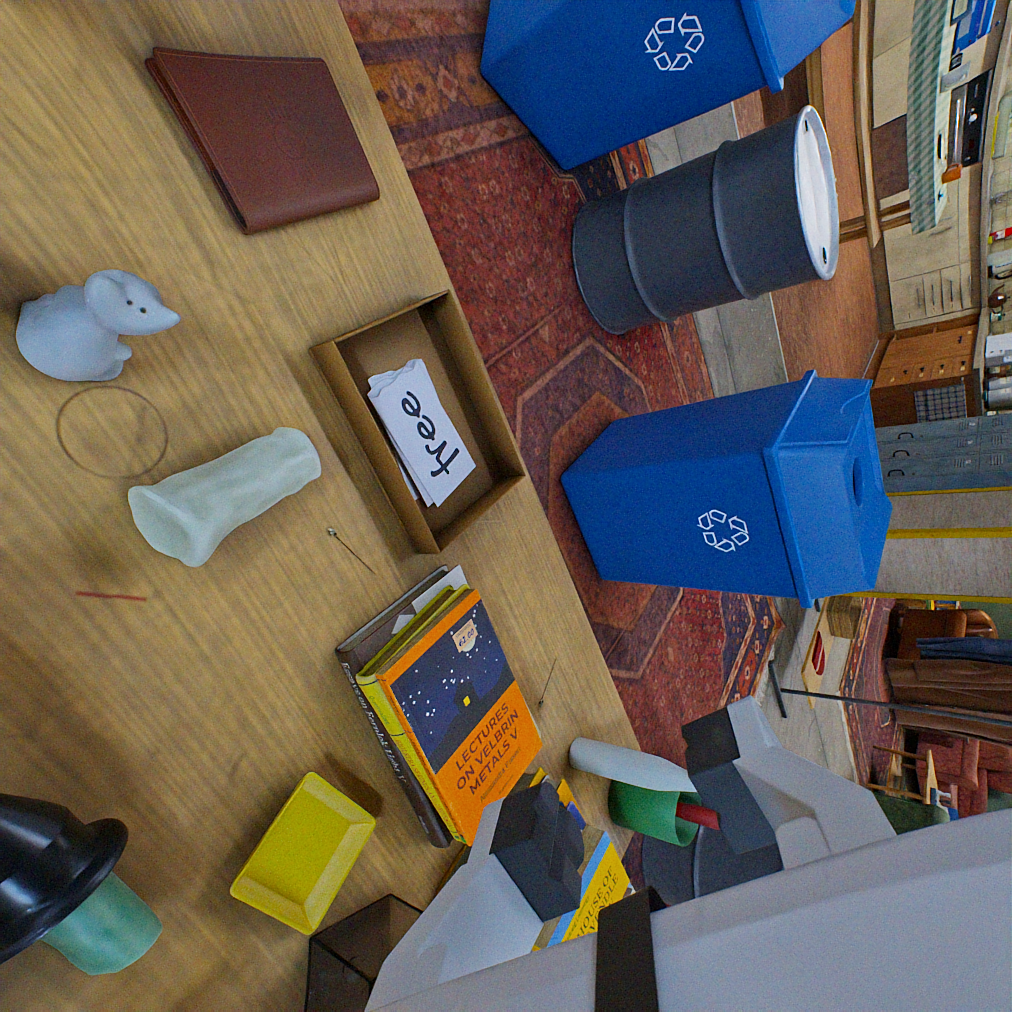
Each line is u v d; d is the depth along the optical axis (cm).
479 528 63.8
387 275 55.8
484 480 64.2
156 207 41.2
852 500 163.4
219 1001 42.9
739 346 334.2
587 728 78.0
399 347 56.1
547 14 158.8
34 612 35.5
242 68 44.7
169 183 41.9
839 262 528.4
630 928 7.1
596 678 80.1
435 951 9.8
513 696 58.2
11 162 36.3
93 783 37.4
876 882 6.2
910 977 5.5
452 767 51.9
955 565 296.1
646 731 238.4
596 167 224.7
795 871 6.8
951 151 564.2
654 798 77.3
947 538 291.2
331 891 47.3
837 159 533.0
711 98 172.3
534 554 70.9
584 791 77.0
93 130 39.1
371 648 50.0
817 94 395.8
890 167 587.8
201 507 37.3
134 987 39.4
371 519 53.4
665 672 252.8
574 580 204.6
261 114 45.5
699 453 169.3
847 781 8.4
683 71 166.1
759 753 9.9
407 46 156.2
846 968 5.7
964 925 5.6
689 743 11.1
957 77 393.7
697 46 159.5
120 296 29.8
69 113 38.4
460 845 60.3
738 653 315.9
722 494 167.7
